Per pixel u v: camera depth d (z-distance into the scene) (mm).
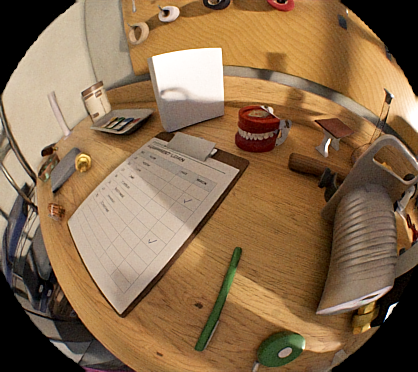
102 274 143
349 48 99
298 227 174
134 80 537
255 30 214
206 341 90
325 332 62
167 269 156
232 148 286
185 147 283
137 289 135
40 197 264
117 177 260
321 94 268
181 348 86
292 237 167
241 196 217
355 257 70
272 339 77
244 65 316
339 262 88
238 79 336
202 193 219
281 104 330
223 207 208
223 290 131
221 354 79
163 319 115
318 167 205
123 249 170
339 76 186
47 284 290
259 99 353
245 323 107
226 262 160
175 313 121
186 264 162
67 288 116
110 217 203
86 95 405
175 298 134
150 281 144
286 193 211
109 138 386
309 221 177
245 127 247
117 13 207
